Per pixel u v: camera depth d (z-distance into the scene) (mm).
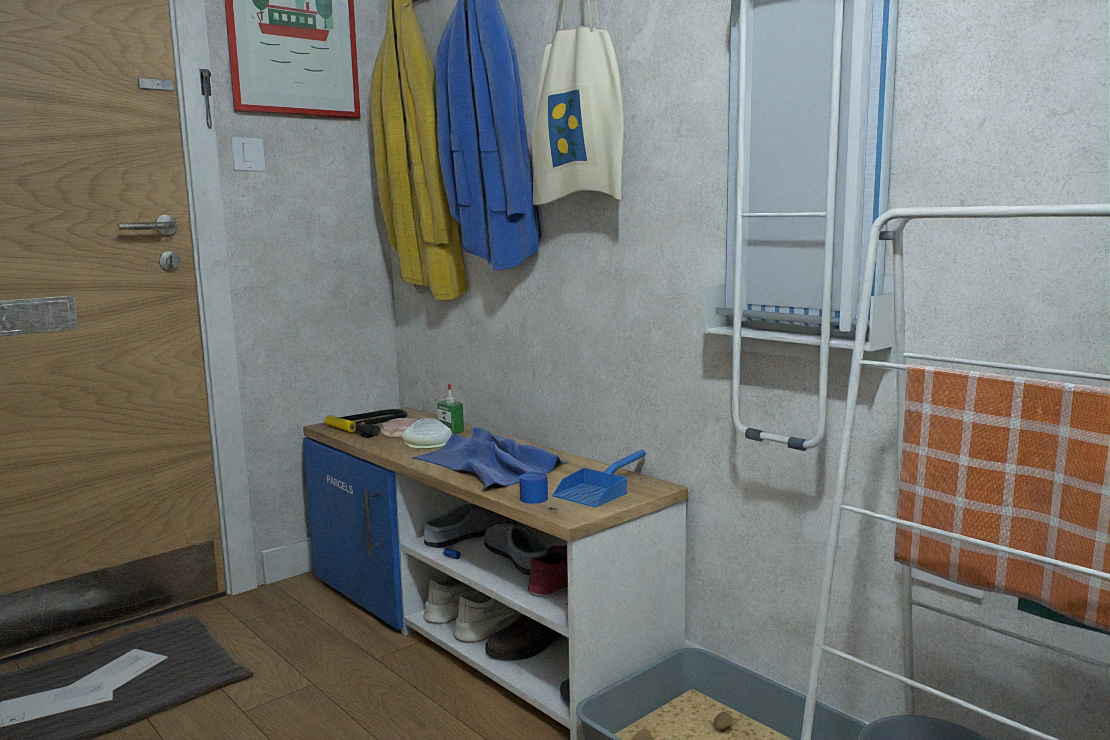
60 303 2021
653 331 1837
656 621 1791
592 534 1627
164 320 2187
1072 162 1199
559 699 1756
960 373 1072
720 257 1677
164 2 2091
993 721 1396
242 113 2249
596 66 1743
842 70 1391
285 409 2435
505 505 1716
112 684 1921
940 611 1305
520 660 1912
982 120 1280
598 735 1551
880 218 1154
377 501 2110
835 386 1527
